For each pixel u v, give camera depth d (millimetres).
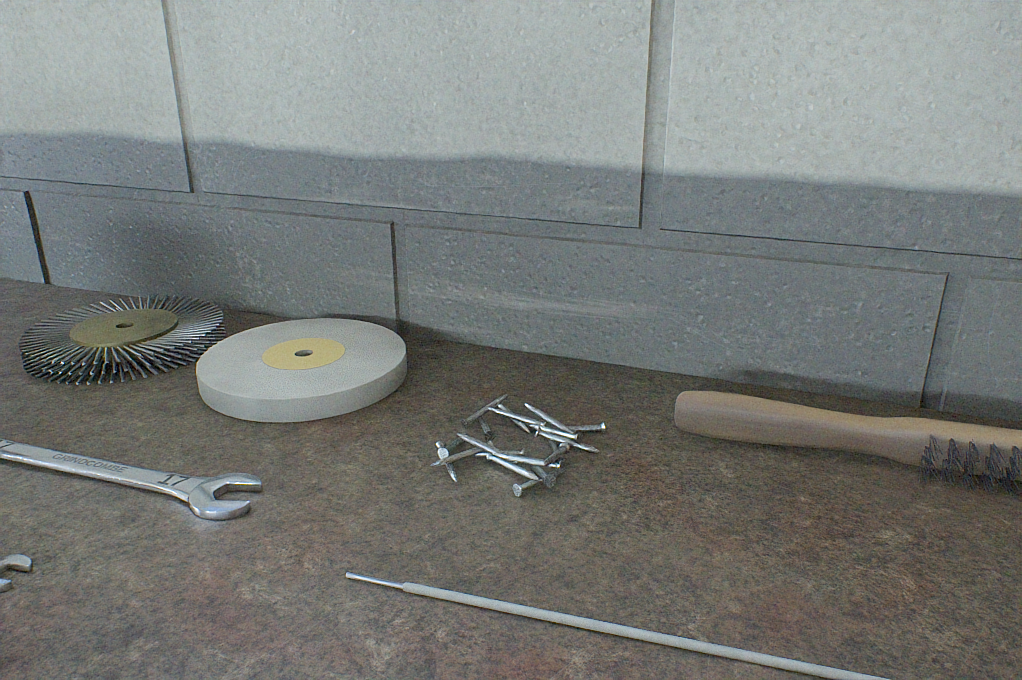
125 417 528
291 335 616
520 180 582
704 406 487
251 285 707
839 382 552
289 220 668
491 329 636
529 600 360
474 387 569
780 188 521
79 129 716
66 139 726
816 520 416
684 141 532
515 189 586
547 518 419
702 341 577
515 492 439
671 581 372
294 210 667
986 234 488
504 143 577
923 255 507
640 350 597
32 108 727
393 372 558
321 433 507
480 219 609
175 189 701
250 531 410
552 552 392
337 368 557
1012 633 339
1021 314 496
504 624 346
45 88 713
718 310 564
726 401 485
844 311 534
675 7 507
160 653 331
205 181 685
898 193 497
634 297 583
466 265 624
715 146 526
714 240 551
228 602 360
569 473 461
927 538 402
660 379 581
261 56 623
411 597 362
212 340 635
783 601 359
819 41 483
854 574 376
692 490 443
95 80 690
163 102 673
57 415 531
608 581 372
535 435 503
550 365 605
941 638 337
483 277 622
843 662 324
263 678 318
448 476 458
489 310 631
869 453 470
